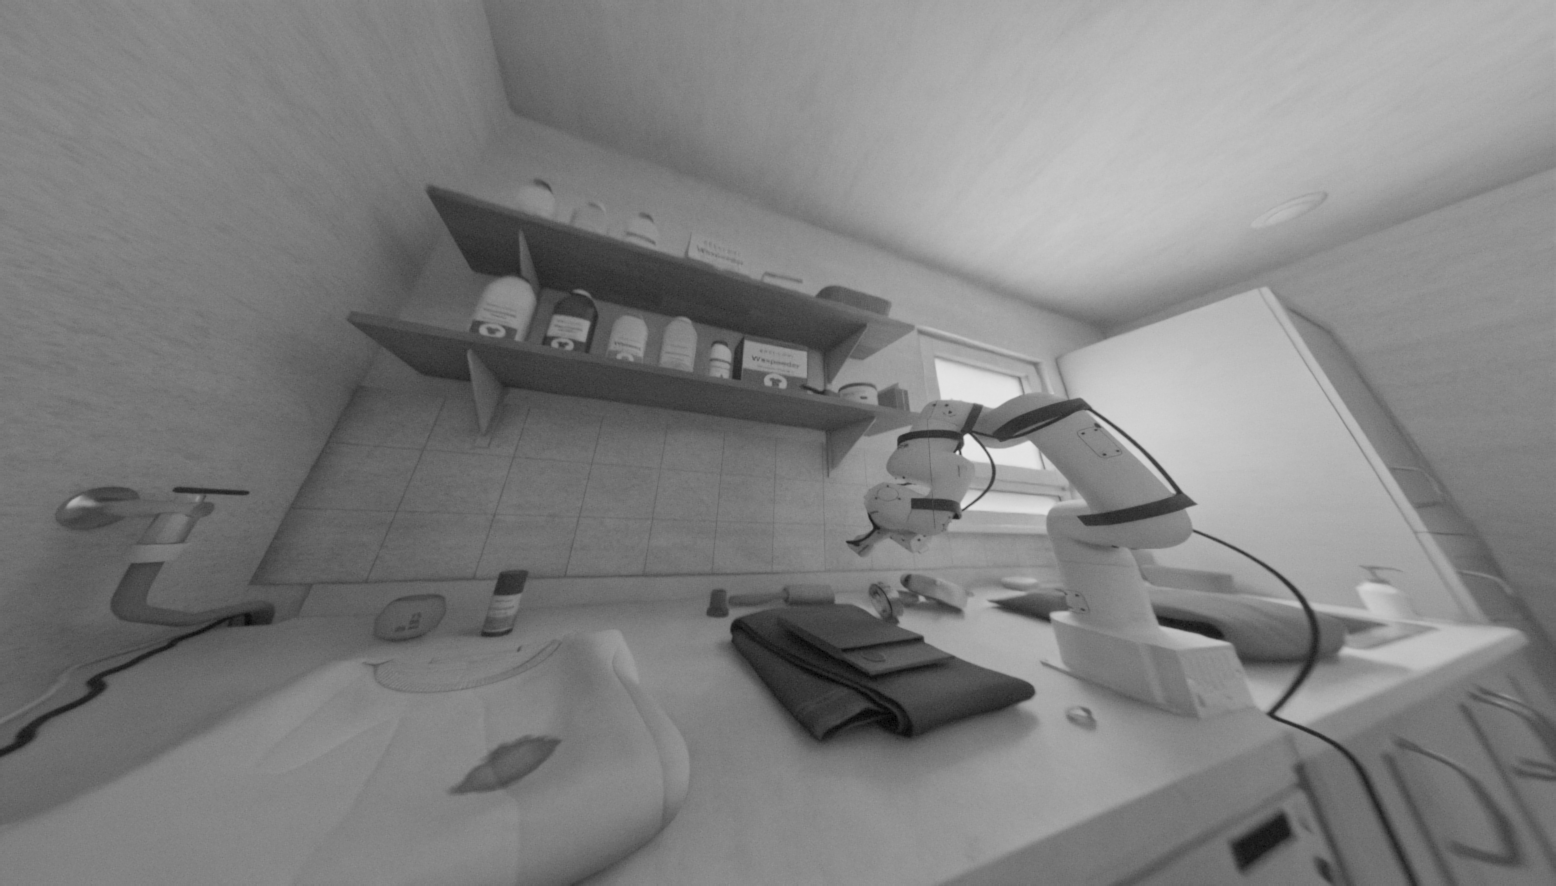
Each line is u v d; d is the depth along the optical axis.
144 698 0.303
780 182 1.175
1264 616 0.523
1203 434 1.192
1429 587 0.824
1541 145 0.982
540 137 1.002
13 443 0.297
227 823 0.151
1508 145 0.985
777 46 0.836
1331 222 1.246
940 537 1.035
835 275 1.278
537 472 0.708
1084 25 0.781
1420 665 0.502
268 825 0.153
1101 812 0.220
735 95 0.937
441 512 0.631
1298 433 1.024
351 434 0.622
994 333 1.547
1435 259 1.173
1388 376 1.209
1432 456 1.119
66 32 0.283
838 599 0.776
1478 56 0.807
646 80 0.911
